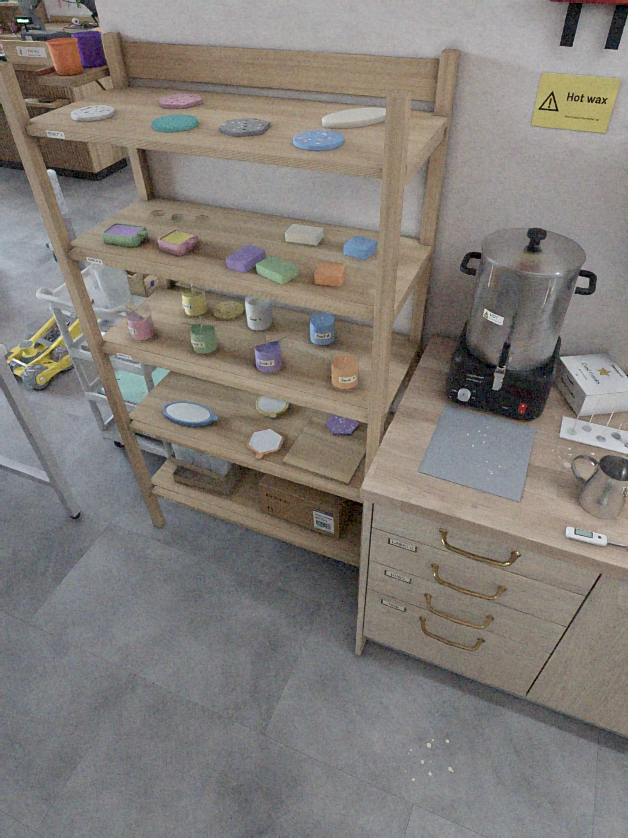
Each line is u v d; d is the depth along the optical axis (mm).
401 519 1284
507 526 1121
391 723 1688
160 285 1875
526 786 1558
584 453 1262
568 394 1382
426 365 1508
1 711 1733
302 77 1295
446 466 1239
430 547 1309
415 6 1127
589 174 1199
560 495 1176
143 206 1634
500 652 1487
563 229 1293
